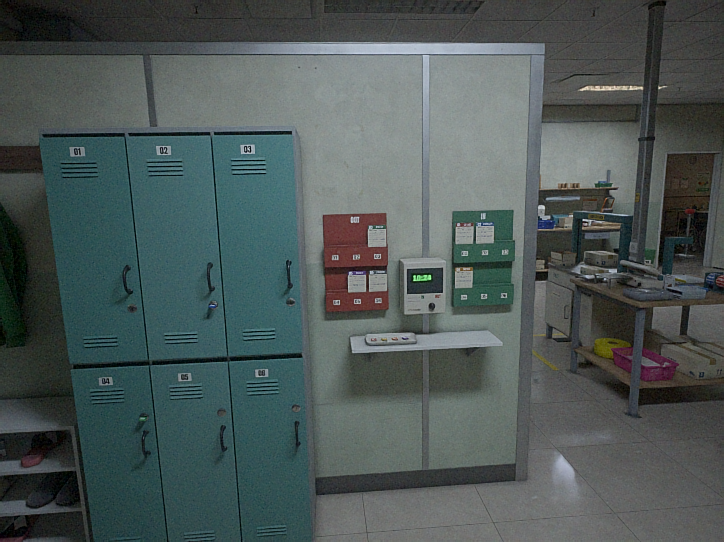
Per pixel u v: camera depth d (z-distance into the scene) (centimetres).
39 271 221.0
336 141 222.3
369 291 232.2
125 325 183.9
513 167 231.4
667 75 613.5
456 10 374.8
